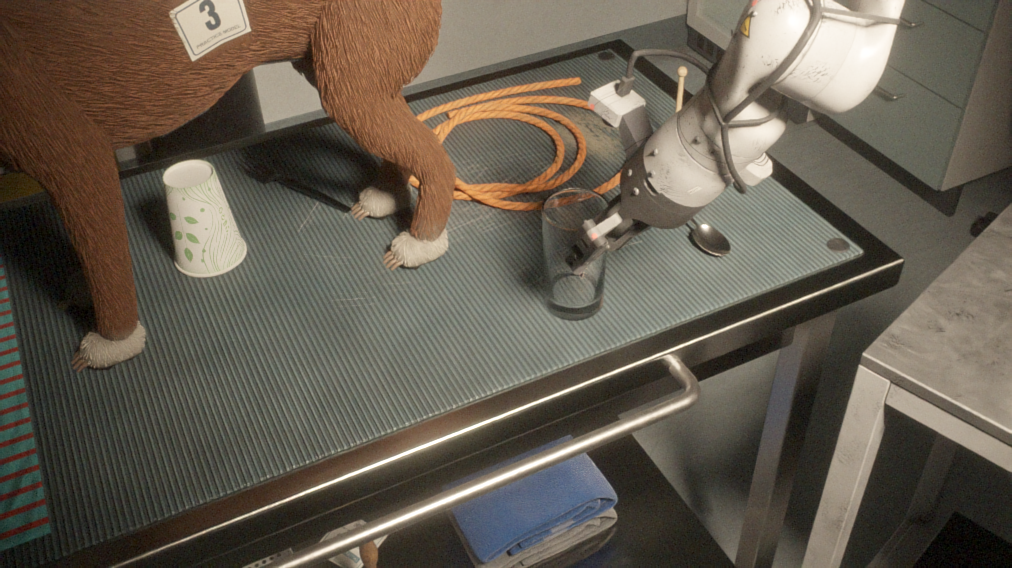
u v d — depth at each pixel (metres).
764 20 0.674
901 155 2.521
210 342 1.021
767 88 0.691
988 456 0.927
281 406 0.951
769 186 1.203
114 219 0.901
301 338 1.022
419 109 1.360
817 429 2.024
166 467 0.899
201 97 0.893
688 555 1.546
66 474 0.895
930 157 2.436
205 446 0.916
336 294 1.073
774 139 0.761
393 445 0.917
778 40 0.671
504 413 0.944
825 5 0.678
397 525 0.877
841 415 2.051
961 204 2.586
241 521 0.862
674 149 0.797
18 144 0.819
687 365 1.028
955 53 2.270
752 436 2.015
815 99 0.699
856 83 0.684
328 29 0.890
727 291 1.061
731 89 0.715
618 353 1.000
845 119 2.667
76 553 0.836
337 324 1.037
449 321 1.036
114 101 0.838
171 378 0.983
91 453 0.913
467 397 0.954
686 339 1.013
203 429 0.932
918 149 2.463
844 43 0.675
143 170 1.271
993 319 1.005
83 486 0.885
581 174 1.232
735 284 1.069
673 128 0.799
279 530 0.891
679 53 0.864
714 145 0.766
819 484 1.920
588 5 3.024
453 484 1.545
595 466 1.572
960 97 2.296
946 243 2.466
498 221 1.164
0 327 1.045
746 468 1.954
